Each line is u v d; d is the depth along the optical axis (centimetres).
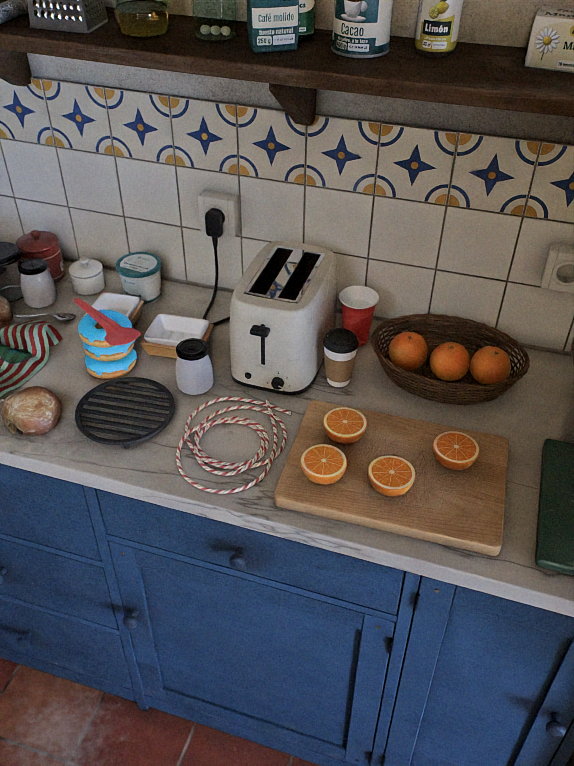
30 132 157.1
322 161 140.3
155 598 148.7
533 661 122.0
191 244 162.1
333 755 165.8
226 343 151.3
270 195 148.3
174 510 126.3
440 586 116.3
